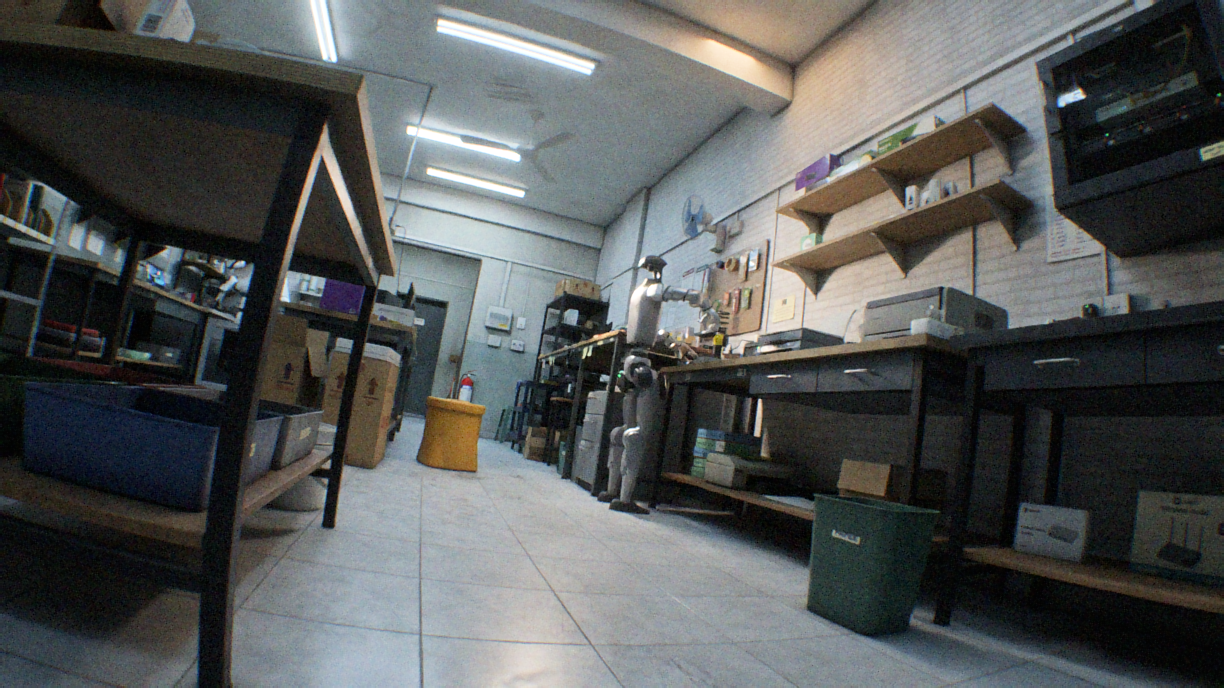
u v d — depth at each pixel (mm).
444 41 3691
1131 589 789
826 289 2785
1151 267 1233
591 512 2406
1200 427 1036
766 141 3646
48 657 403
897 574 1102
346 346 2469
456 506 1988
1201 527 815
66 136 668
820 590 1239
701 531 2312
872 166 2252
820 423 2633
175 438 541
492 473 3227
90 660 437
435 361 9028
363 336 1384
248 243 1307
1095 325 938
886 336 1636
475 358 6632
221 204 989
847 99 2833
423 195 6486
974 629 1143
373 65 4057
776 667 887
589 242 7166
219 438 504
